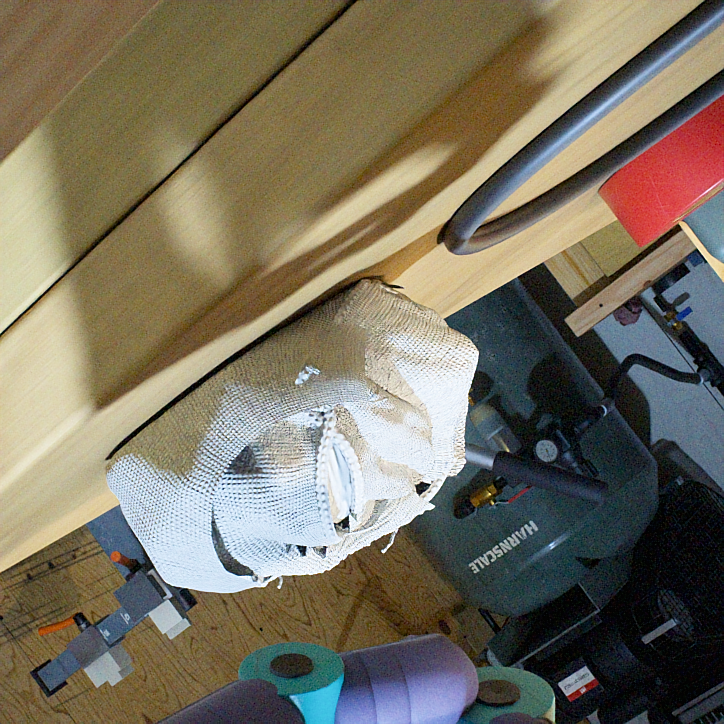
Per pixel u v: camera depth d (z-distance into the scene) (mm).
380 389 335
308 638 4174
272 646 257
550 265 3818
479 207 348
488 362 4035
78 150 272
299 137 257
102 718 3614
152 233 270
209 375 333
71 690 3600
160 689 3766
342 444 325
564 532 3994
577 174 446
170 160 266
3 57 298
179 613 2702
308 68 253
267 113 258
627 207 521
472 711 257
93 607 3765
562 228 575
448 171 303
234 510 327
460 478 4032
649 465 4137
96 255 276
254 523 327
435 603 4581
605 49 297
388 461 343
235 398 325
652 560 4176
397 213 308
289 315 332
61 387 284
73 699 3590
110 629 2968
